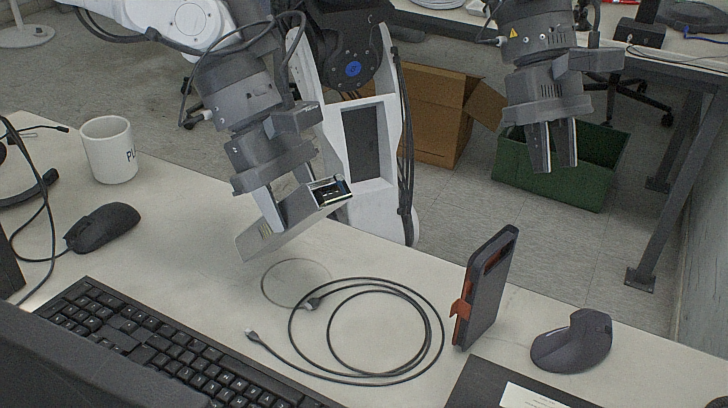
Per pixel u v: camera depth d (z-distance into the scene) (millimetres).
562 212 2204
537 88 685
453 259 1982
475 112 2268
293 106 659
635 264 1989
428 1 1725
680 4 1690
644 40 1539
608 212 2212
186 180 1027
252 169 689
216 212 960
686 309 1666
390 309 805
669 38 1618
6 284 787
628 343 770
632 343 770
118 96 2816
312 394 673
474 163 2449
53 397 246
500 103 2398
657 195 2308
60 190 994
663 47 1566
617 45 1556
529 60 699
